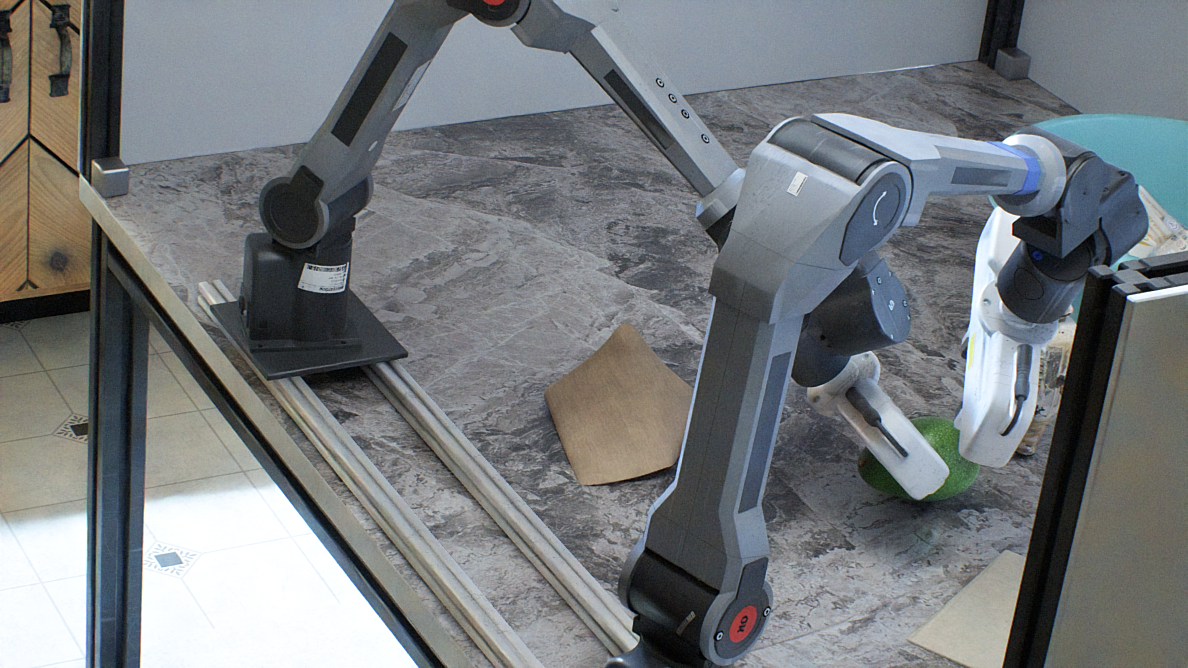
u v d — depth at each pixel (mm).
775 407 1689
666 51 2823
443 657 1966
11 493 3492
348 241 2224
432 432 2165
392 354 2250
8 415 3661
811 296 1655
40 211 3676
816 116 1705
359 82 2122
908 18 2963
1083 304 1257
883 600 2050
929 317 2471
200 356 2354
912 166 1665
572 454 2182
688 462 1712
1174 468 1295
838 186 1637
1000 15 2991
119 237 2471
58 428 3646
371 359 2241
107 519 2684
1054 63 2968
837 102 2890
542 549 2025
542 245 2515
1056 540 1313
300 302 2227
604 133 2753
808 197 1644
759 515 1722
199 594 3339
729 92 2882
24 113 3594
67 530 3431
